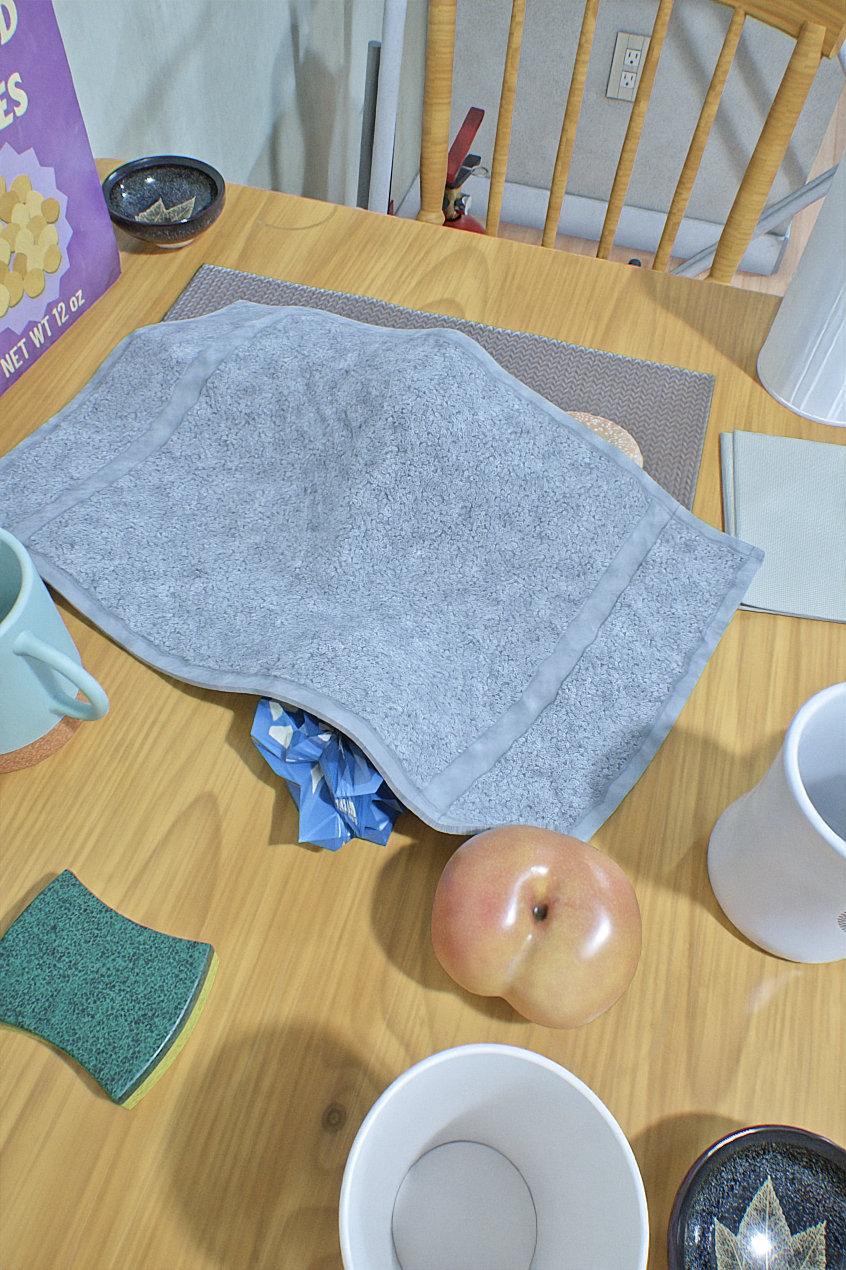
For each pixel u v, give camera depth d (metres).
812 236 0.597
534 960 0.376
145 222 0.689
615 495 0.571
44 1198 0.378
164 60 0.950
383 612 0.527
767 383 0.668
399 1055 0.413
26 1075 0.403
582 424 0.579
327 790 0.453
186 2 0.962
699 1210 0.367
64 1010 0.393
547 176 1.957
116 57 0.871
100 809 0.473
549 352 0.679
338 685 0.458
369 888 0.455
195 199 0.747
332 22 1.343
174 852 0.462
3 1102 0.397
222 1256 0.370
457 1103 0.340
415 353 0.562
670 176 1.884
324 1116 0.399
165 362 0.610
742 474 0.614
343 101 1.466
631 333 0.700
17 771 0.483
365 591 0.547
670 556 0.568
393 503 0.554
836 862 0.358
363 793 0.437
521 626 0.536
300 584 0.547
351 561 0.550
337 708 0.447
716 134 1.796
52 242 0.630
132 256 0.730
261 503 0.582
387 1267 0.328
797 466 0.621
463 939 0.379
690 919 0.453
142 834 0.466
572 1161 0.323
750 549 0.572
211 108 1.068
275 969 0.432
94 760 0.488
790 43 1.640
